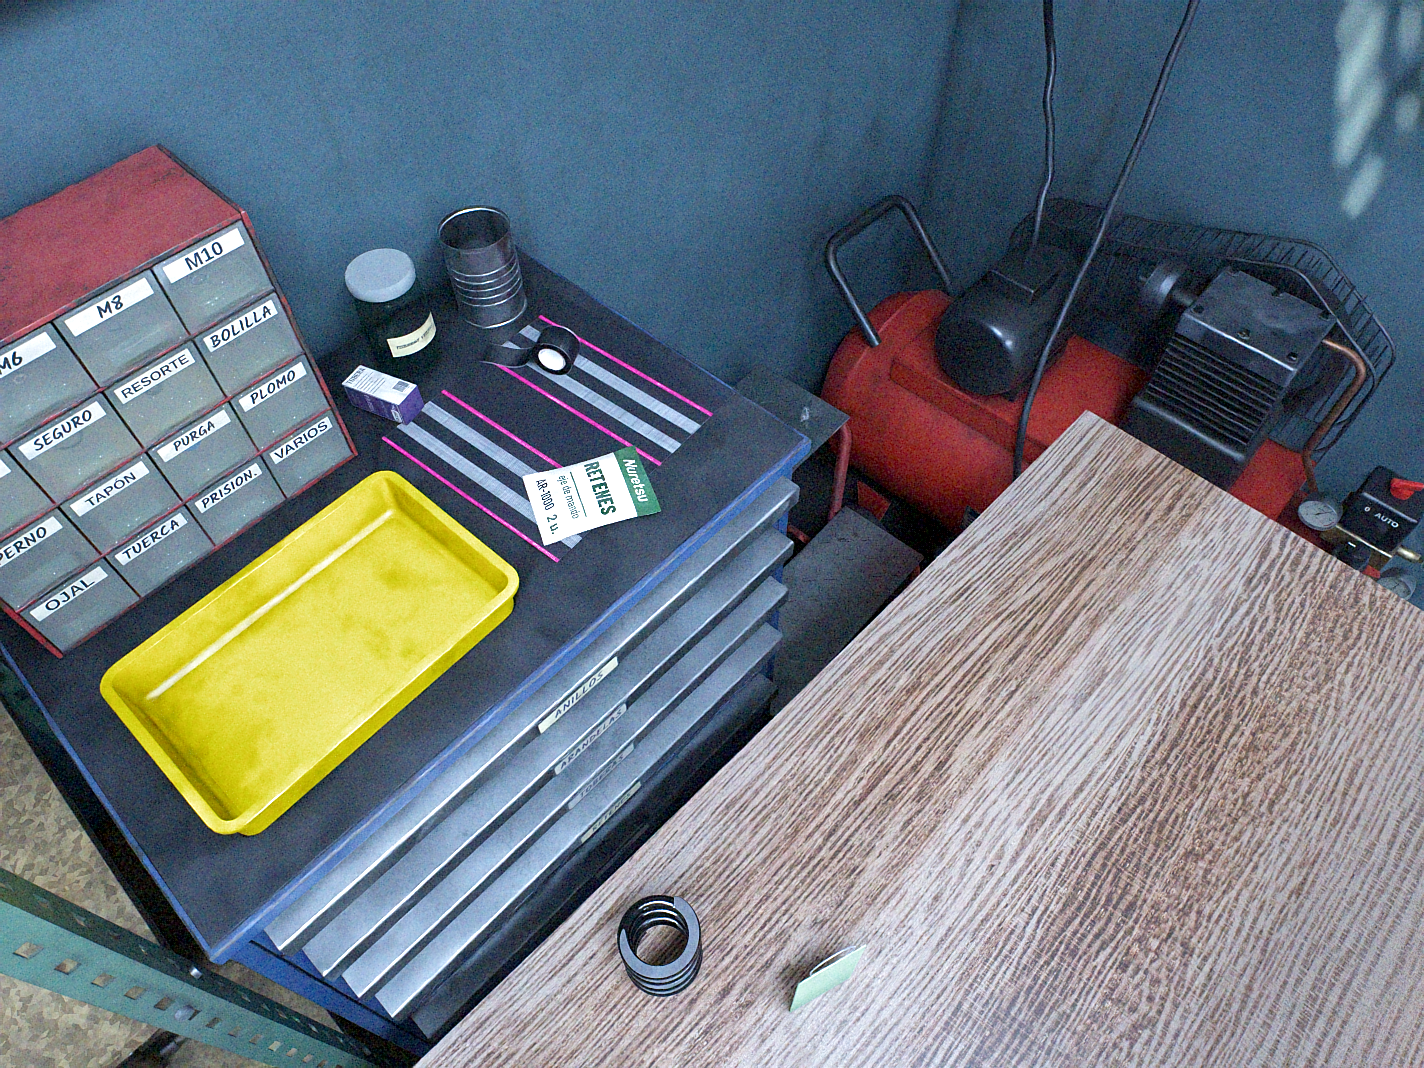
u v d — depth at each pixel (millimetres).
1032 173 1673
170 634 761
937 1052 657
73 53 690
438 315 1042
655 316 1433
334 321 1005
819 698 817
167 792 728
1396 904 707
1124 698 812
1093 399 1550
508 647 799
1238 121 1376
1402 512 1243
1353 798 756
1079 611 863
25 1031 647
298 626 810
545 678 797
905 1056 656
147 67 733
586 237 1223
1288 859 729
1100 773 773
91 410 696
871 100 1538
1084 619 858
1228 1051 652
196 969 679
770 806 762
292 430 850
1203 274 1403
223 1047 741
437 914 883
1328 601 865
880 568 1701
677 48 1151
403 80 905
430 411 956
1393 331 1400
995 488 1589
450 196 1026
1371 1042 652
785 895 722
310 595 829
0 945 497
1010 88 1602
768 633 1174
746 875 731
